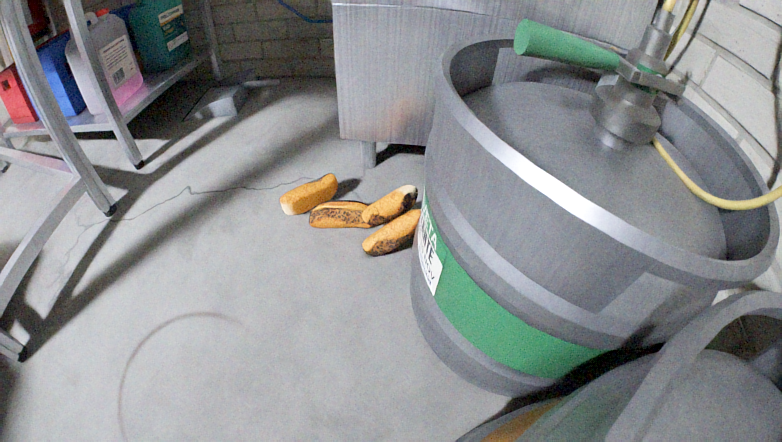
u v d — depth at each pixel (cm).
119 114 56.2
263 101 92.5
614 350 21.2
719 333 24.7
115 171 66.3
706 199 22.4
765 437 6.9
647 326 17.5
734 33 22.6
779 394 9.1
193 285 46.7
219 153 72.7
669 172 25.1
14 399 19.9
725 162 25.2
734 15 21.6
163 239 52.6
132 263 47.7
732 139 24.1
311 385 37.9
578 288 17.5
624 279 15.0
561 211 15.0
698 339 8.7
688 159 31.9
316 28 92.6
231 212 59.1
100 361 33.0
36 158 48.9
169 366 36.0
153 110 90.1
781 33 14.9
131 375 33.2
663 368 8.3
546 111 30.7
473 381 37.7
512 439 17.5
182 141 76.4
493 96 34.4
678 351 8.6
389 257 54.3
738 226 21.1
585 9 38.1
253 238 55.1
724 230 23.6
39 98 30.5
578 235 15.0
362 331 44.4
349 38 46.1
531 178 15.8
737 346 21.4
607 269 15.3
